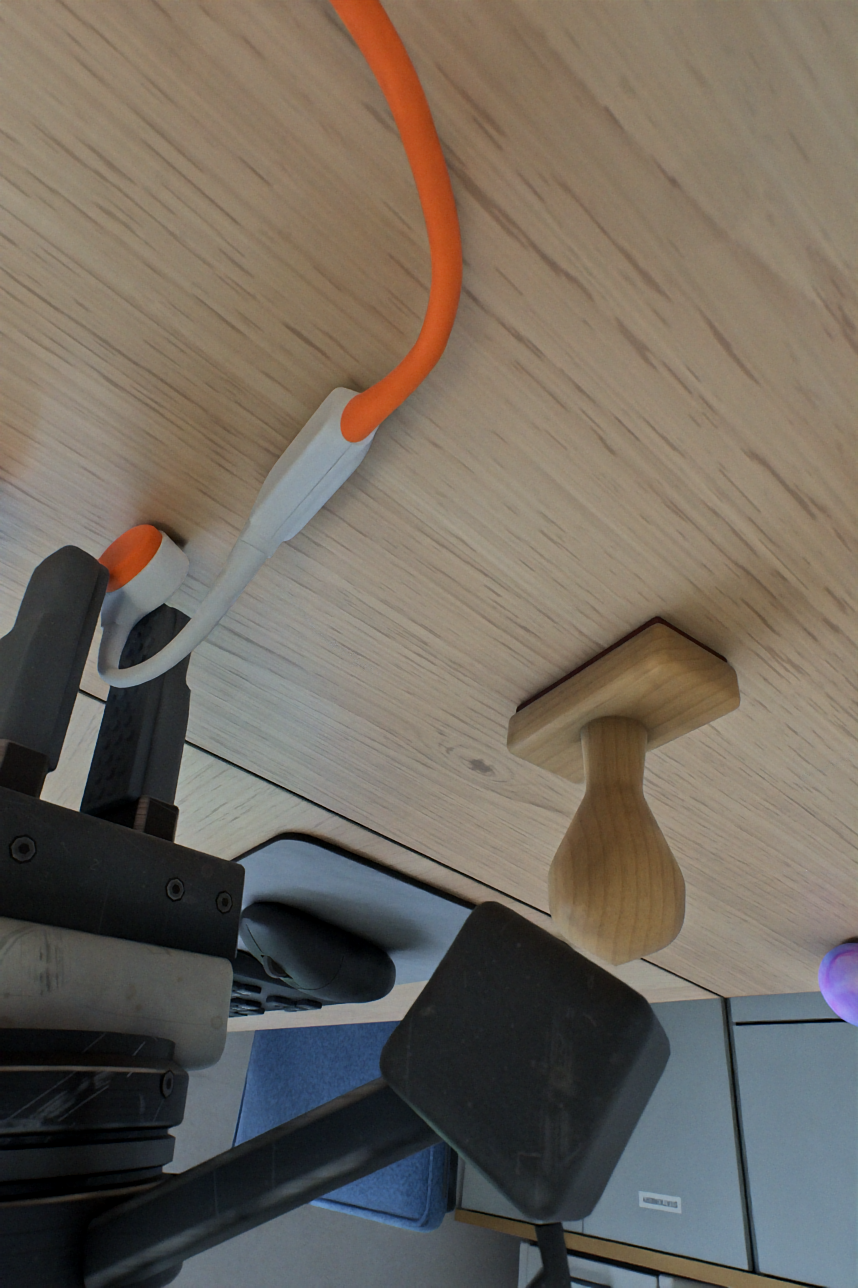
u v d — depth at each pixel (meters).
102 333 0.138
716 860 0.280
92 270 0.129
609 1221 1.491
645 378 0.128
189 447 0.157
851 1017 0.306
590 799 0.172
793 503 0.144
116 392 0.149
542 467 0.147
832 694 0.189
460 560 0.172
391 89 0.085
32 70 0.106
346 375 0.137
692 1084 1.496
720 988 0.415
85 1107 0.099
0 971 0.106
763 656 0.182
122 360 0.143
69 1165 0.095
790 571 0.158
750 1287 1.246
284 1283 1.513
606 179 0.105
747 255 0.110
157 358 0.141
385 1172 0.783
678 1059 1.545
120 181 0.116
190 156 0.111
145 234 0.122
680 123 0.098
